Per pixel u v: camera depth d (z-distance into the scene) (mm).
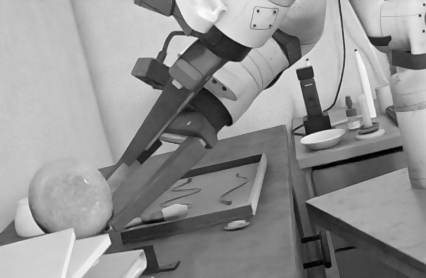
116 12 2322
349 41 2299
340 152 1870
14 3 1824
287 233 1055
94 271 781
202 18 814
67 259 784
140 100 2364
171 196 1368
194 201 1301
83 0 2321
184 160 998
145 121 924
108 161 2334
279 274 924
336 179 1895
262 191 1278
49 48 2017
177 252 1092
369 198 1587
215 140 1017
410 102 1519
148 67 1022
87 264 785
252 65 1071
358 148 1866
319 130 2002
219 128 1070
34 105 1807
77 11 2328
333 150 1872
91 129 2234
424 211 1433
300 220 1693
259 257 995
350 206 1570
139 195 986
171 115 911
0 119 1584
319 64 2316
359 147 1866
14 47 1760
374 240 1379
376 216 1475
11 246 857
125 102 2368
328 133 1966
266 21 851
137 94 2362
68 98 2083
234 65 1067
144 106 2367
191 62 859
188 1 825
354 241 1475
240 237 1087
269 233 1073
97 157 2228
